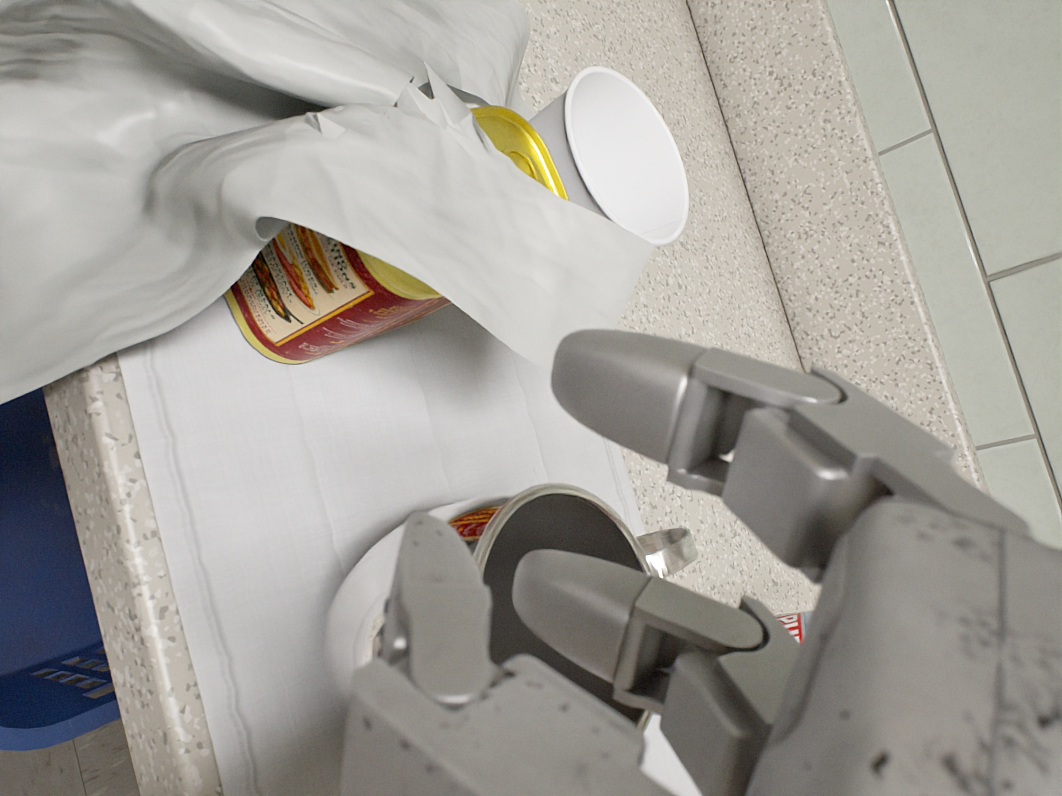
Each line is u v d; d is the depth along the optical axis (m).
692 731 0.179
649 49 0.594
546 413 0.421
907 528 0.120
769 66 0.618
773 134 0.622
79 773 1.042
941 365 0.570
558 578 0.204
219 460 0.297
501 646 0.332
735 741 0.168
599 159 0.417
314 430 0.326
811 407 0.160
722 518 0.507
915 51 0.568
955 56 0.553
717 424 0.183
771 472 0.155
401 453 0.352
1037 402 0.547
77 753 1.046
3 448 1.072
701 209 0.587
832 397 0.166
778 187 0.625
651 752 0.408
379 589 0.263
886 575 0.112
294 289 0.288
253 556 0.296
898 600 0.108
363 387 0.348
